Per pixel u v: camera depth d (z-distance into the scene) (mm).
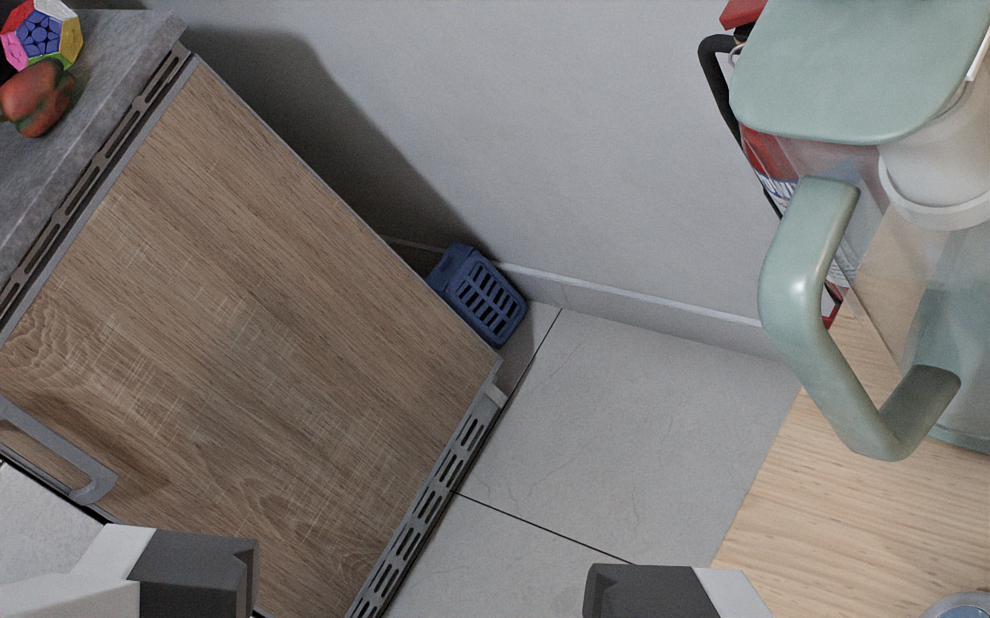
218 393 1587
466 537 1917
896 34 475
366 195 2127
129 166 1446
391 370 1779
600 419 1907
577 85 1430
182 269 1520
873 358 697
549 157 1632
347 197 2187
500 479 1945
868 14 489
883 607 614
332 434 1726
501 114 1596
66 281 1415
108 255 1447
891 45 473
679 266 1715
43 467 1433
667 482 1782
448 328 1840
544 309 2094
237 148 1543
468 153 1756
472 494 1958
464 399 1887
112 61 1434
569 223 1785
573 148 1574
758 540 673
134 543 115
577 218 1755
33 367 1404
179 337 1533
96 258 1437
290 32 1708
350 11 1560
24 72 1382
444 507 1973
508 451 1968
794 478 682
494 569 1856
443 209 1996
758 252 1554
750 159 1092
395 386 1789
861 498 654
